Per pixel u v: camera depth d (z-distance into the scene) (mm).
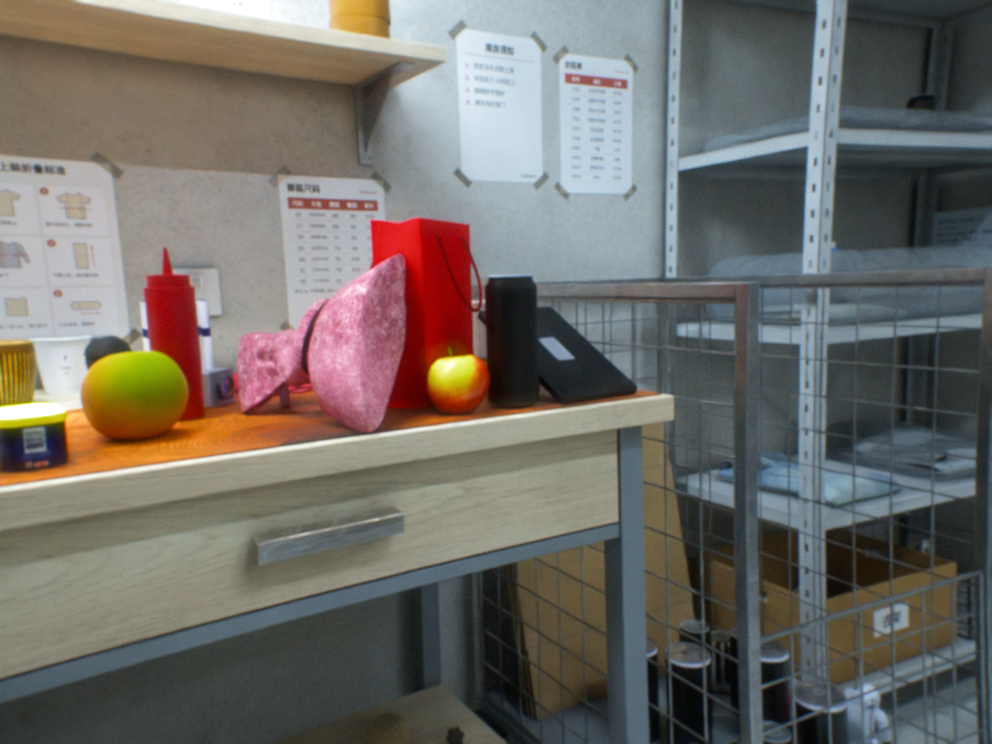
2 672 770
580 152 1917
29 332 1384
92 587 797
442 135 1731
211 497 843
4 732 1432
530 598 1757
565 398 1047
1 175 1350
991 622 1445
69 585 788
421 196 1718
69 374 1309
